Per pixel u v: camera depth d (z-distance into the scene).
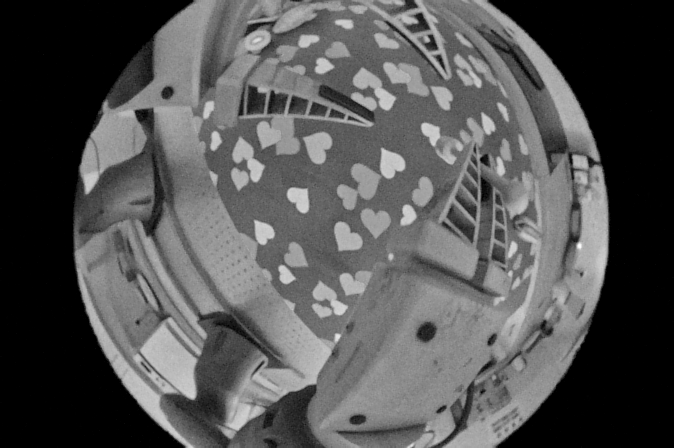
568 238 0.261
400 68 0.202
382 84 0.217
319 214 0.287
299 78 0.051
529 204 0.246
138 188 0.202
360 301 0.066
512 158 0.224
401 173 0.261
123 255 0.452
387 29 0.166
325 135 0.250
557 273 0.322
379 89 0.221
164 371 0.226
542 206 0.284
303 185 0.275
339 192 0.275
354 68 0.210
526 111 0.180
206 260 0.335
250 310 0.367
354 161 0.260
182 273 0.362
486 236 0.055
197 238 0.320
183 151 0.260
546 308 0.402
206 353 0.271
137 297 0.474
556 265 0.309
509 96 0.218
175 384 0.227
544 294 0.359
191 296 0.388
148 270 0.445
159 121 0.226
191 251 0.333
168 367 0.270
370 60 0.202
